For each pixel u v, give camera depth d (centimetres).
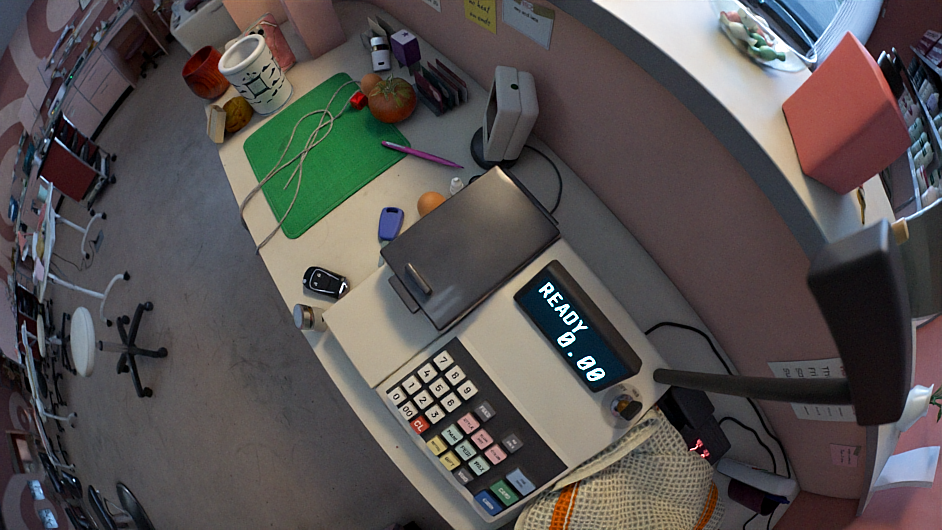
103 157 150.1
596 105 36.2
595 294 36.5
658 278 45.9
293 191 49.7
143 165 143.1
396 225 46.8
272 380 111.7
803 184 17.3
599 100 35.2
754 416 39.1
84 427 88.7
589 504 32.2
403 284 35.8
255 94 48.5
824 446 25.1
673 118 27.9
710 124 21.2
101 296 102.9
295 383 111.8
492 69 48.9
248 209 49.3
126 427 98.1
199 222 130.7
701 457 33.7
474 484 34.0
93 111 134.2
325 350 43.2
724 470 34.8
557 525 32.4
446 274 35.9
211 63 48.8
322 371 113.3
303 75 57.7
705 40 21.2
